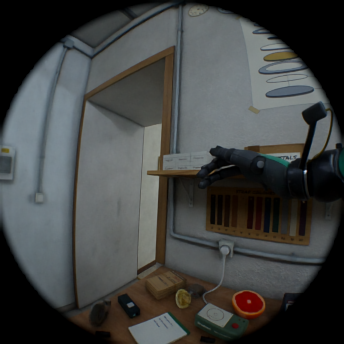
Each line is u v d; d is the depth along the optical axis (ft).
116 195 5.728
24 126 3.358
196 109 2.501
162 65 3.181
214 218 2.192
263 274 1.805
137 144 6.629
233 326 1.141
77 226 4.470
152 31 3.259
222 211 2.146
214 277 2.146
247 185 2.014
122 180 5.962
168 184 2.698
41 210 3.764
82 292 4.448
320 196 0.581
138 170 6.695
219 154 1.065
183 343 1.118
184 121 2.610
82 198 4.626
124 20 3.775
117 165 5.755
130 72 3.475
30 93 3.370
